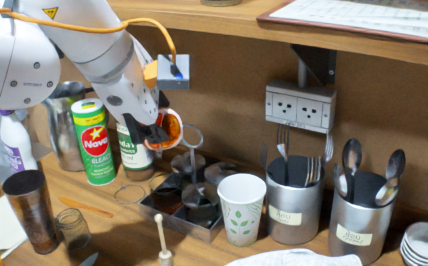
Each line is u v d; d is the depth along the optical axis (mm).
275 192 662
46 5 374
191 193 725
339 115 718
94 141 823
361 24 431
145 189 859
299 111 712
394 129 675
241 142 857
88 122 801
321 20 447
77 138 883
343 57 668
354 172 663
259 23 479
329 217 757
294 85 720
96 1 413
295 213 662
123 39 467
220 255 686
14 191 665
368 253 629
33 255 686
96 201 825
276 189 658
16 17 367
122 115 536
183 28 536
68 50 435
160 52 862
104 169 860
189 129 916
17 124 818
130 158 851
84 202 823
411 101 638
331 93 685
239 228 674
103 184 873
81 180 892
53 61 365
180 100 892
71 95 931
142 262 675
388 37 410
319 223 744
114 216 783
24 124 1115
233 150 878
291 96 708
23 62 338
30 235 658
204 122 885
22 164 837
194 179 773
